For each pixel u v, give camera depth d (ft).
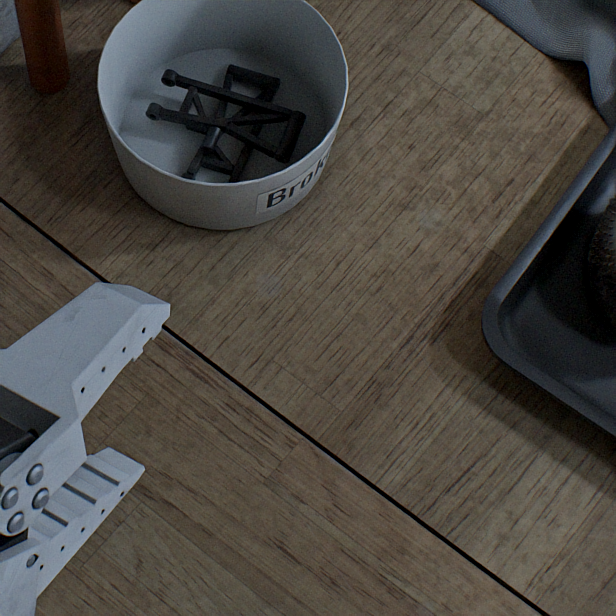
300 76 2.705
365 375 2.430
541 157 2.618
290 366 2.444
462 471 2.339
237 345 2.466
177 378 2.441
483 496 2.317
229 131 2.605
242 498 2.335
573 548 2.265
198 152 2.608
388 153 2.635
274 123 2.663
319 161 2.493
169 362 2.456
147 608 2.251
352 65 2.728
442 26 2.764
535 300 2.475
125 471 1.575
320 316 2.486
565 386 2.332
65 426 1.359
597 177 2.535
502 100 2.679
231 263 2.541
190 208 2.502
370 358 2.444
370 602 2.240
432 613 2.226
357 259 2.535
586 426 2.366
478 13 2.775
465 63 2.721
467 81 2.702
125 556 2.295
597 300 2.424
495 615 2.219
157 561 2.289
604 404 2.377
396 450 2.363
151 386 2.436
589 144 2.627
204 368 2.448
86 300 1.485
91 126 2.686
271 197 2.476
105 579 2.277
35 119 2.698
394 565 2.268
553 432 2.364
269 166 2.620
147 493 2.345
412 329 2.466
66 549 1.497
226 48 2.745
